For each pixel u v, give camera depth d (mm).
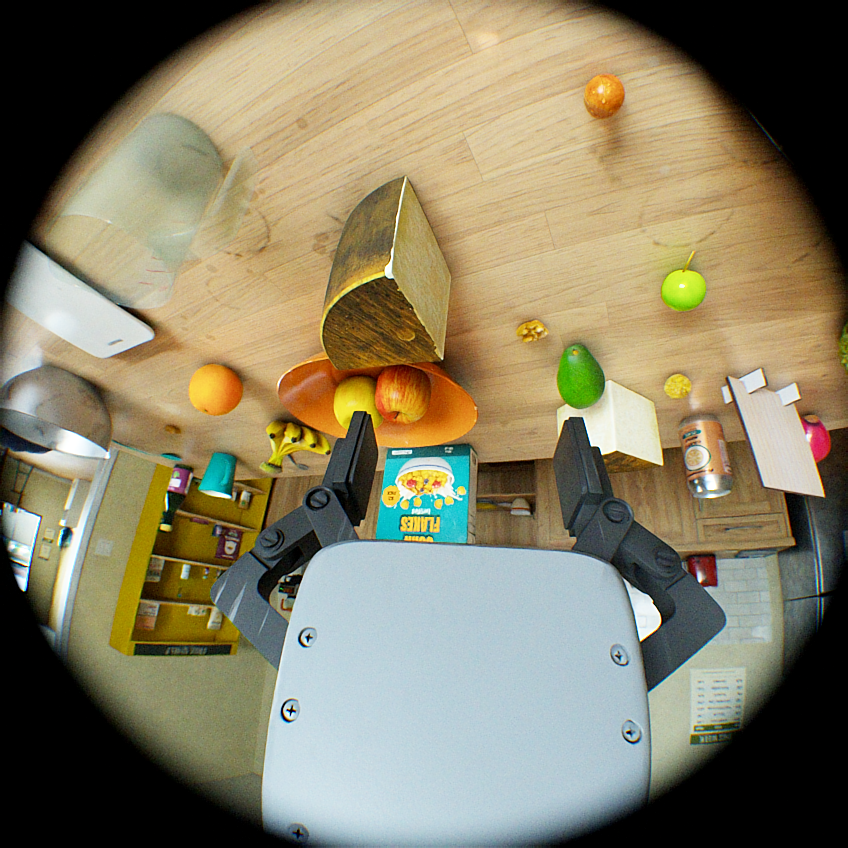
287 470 1084
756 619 2157
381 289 253
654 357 459
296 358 532
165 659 2815
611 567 111
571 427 157
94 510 2541
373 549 117
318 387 548
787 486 408
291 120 244
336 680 90
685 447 582
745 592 2254
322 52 204
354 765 76
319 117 242
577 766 74
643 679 89
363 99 231
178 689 2849
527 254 339
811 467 442
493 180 278
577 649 93
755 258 306
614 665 90
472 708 83
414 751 77
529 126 239
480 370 522
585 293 375
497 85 217
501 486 3334
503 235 323
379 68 213
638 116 221
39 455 5624
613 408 498
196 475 1263
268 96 229
